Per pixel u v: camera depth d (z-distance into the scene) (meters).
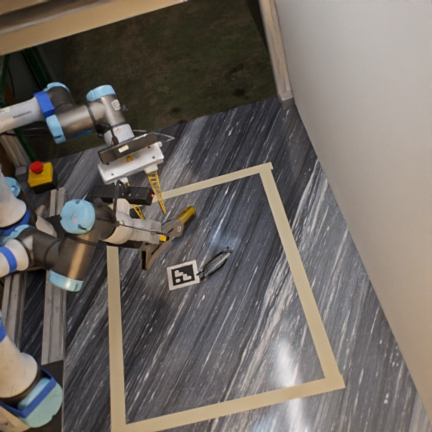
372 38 0.871
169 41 3.925
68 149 3.381
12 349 1.135
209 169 1.875
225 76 3.514
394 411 1.245
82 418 1.396
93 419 1.388
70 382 1.469
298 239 1.608
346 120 1.222
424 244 0.897
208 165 1.889
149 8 0.402
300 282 1.513
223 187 1.807
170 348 1.470
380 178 1.064
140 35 4.064
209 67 3.616
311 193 1.709
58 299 1.600
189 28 3.980
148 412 1.369
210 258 1.632
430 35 0.647
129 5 0.399
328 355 1.363
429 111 0.716
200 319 1.507
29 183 1.952
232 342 1.442
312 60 1.427
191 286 1.583
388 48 0.808
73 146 3.389
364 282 1.471
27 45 0.407
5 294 1.656
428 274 0.922
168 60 3.772
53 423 1.349
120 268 1.682
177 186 1.856
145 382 1.422
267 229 1.656
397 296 1.199
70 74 3.927
